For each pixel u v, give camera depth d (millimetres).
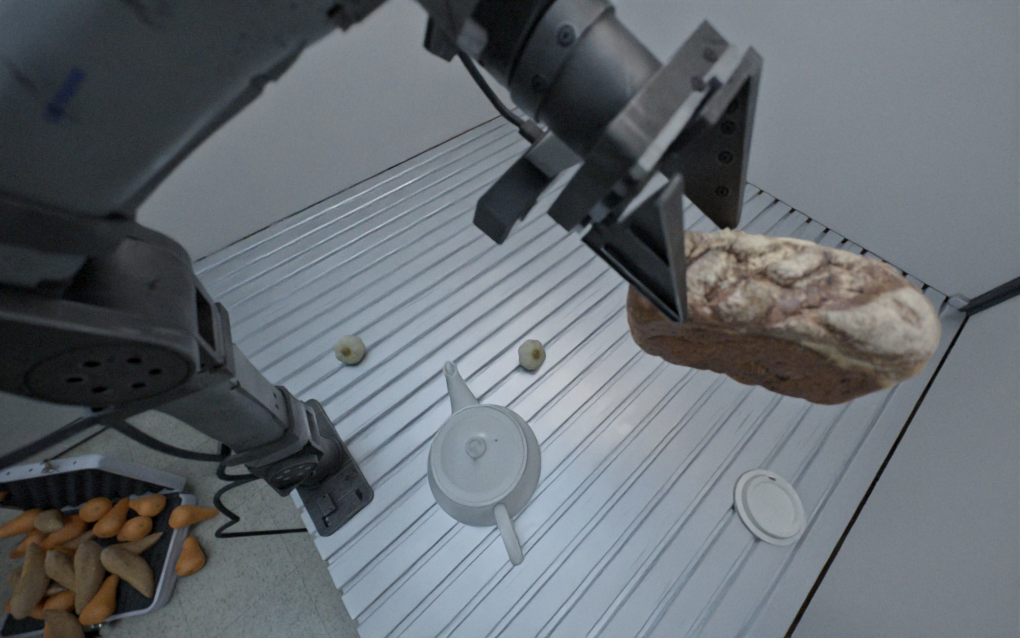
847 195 689
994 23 464
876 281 193
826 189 710
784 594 433
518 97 175
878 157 624
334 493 473
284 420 339
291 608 1079
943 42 503
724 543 459
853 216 702
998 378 471
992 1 456
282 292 647
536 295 651
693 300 207
